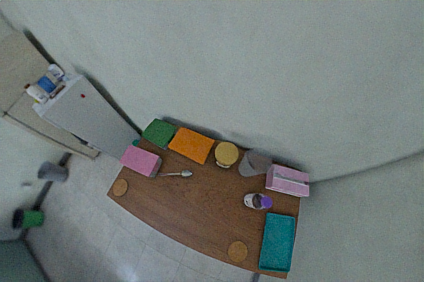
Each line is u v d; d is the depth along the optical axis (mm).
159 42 302
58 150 1154
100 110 726
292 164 604
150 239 946
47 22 292
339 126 288
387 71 125
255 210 483
